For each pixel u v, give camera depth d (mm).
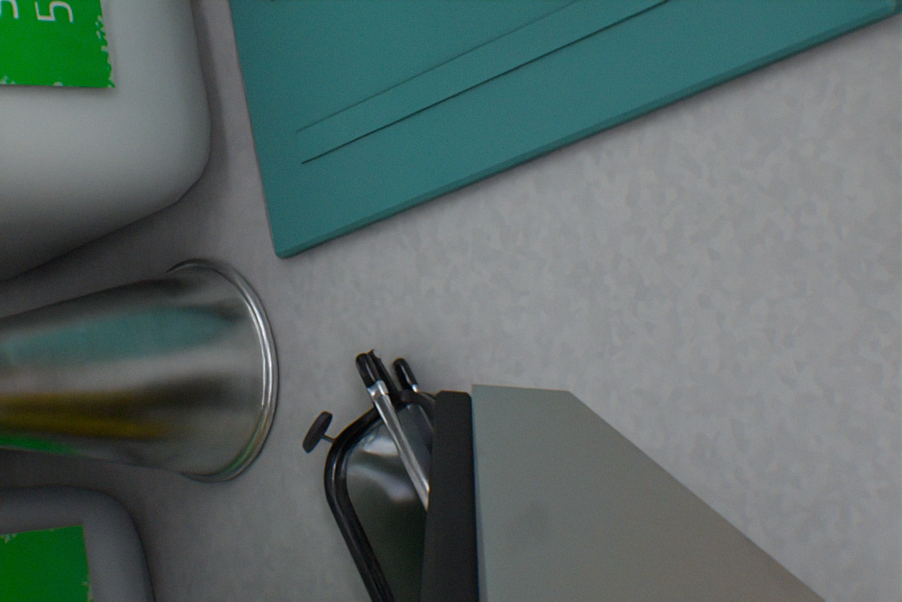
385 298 389
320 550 403
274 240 407
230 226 423
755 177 327
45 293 472
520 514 101
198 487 431
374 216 386
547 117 354
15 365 387
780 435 324
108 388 395
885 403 310
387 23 383
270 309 414
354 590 396
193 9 432
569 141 352
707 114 334
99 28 400
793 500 322
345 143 391
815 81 319
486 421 113
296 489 408
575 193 355
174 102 409
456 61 369
